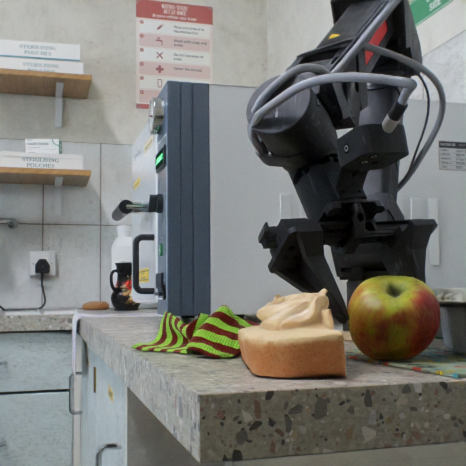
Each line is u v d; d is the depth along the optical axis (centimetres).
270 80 61.8
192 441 41.7
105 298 249.1
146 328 111.4
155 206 114.9
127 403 89.1
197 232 111.6
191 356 63.1
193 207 111.8
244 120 115.3
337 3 87.0
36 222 244.2
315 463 41.9
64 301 245.0
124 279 216.3
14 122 245.4
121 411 94.6
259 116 59.7
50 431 182.7
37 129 247.4
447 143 126.1
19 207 243.0
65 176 228.5
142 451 89.2
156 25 262.6
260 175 115.4
